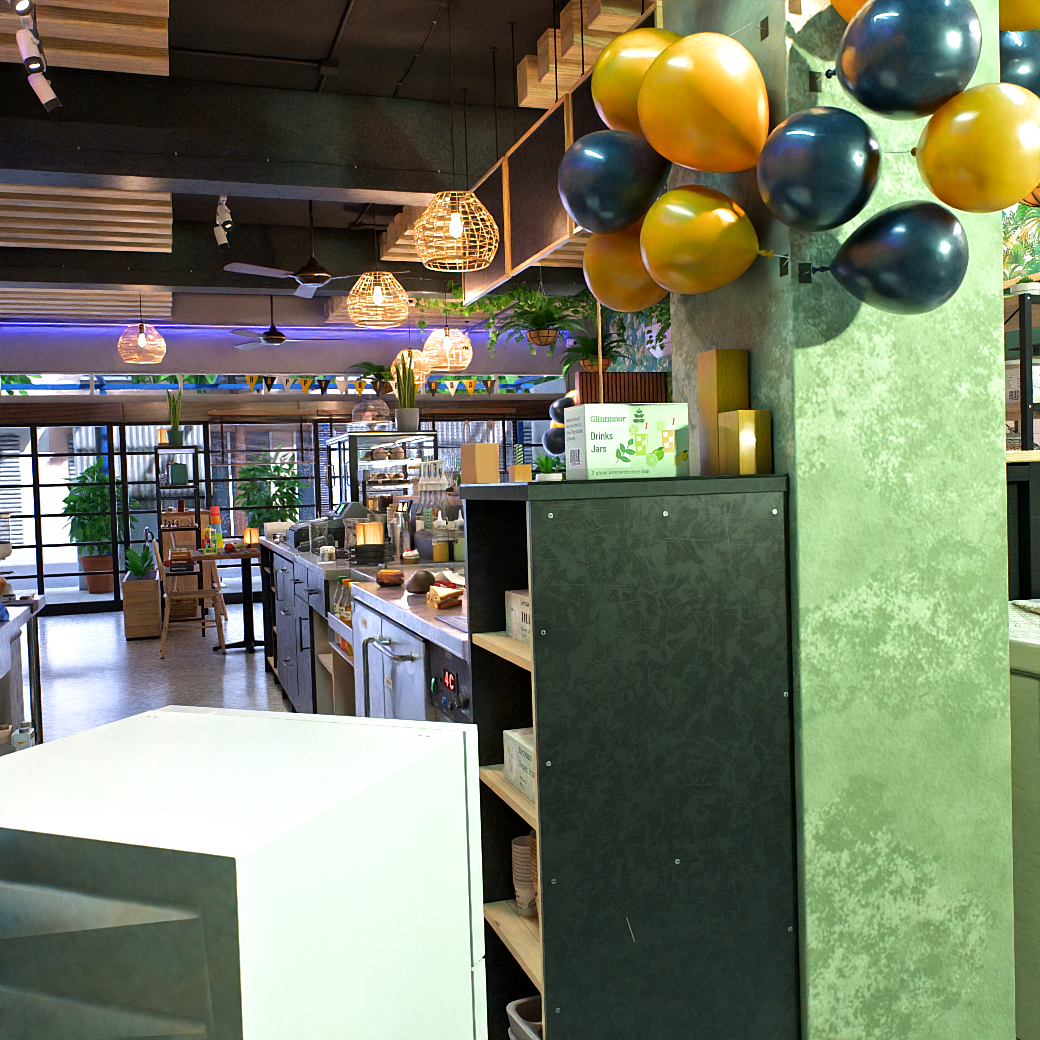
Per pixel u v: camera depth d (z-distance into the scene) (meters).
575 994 1.679
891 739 1.837
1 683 4.298
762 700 1.776
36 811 1.231
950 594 1.870
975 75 1.863
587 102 3.939
